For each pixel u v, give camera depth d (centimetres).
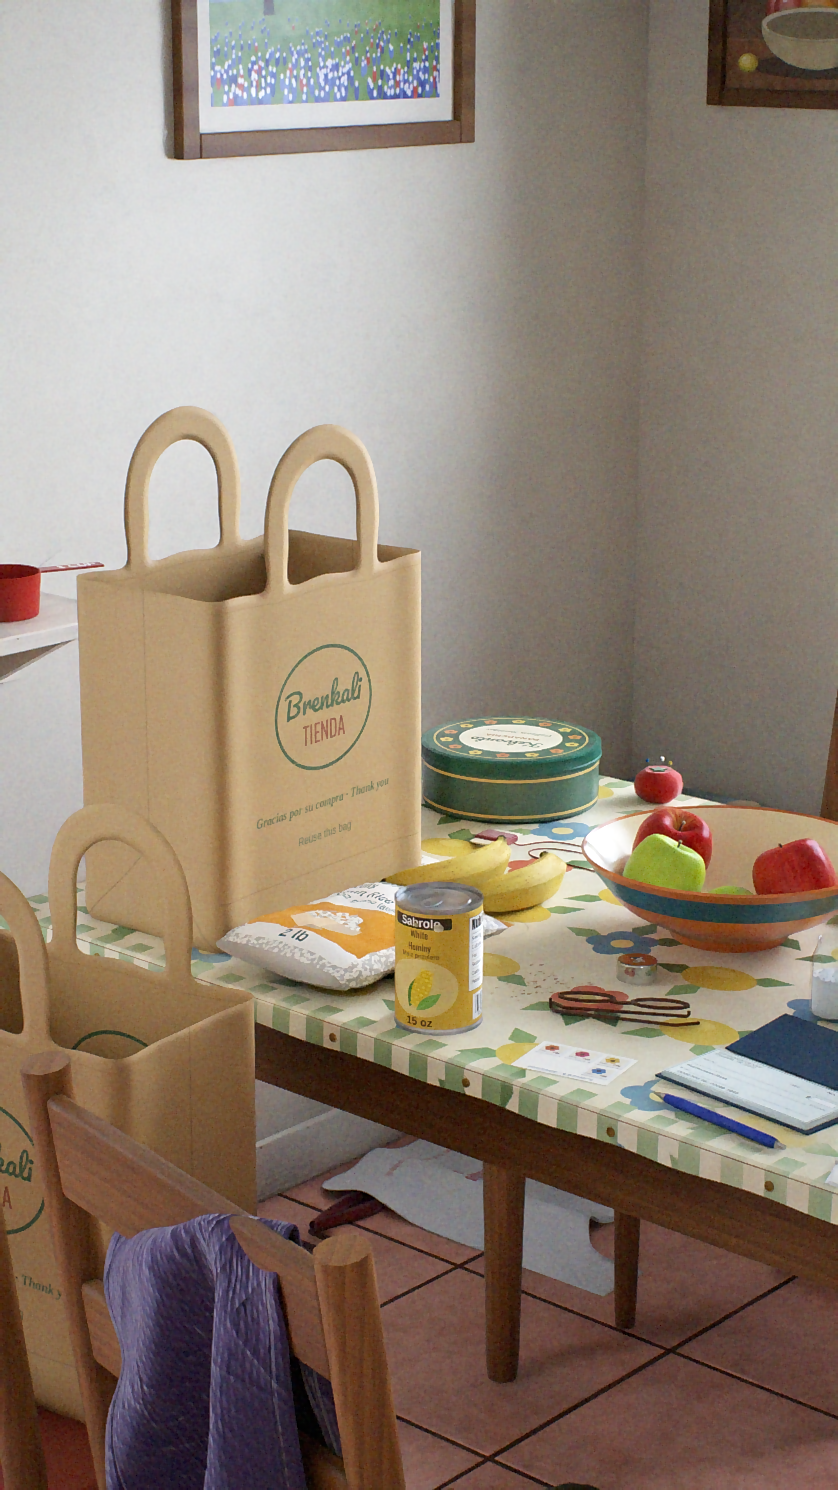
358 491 256.3
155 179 330.7
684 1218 221.7
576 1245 363.1
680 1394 325.9
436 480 379.0
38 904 265.9
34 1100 178.8
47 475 326.2
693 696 414.7
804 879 248.7
